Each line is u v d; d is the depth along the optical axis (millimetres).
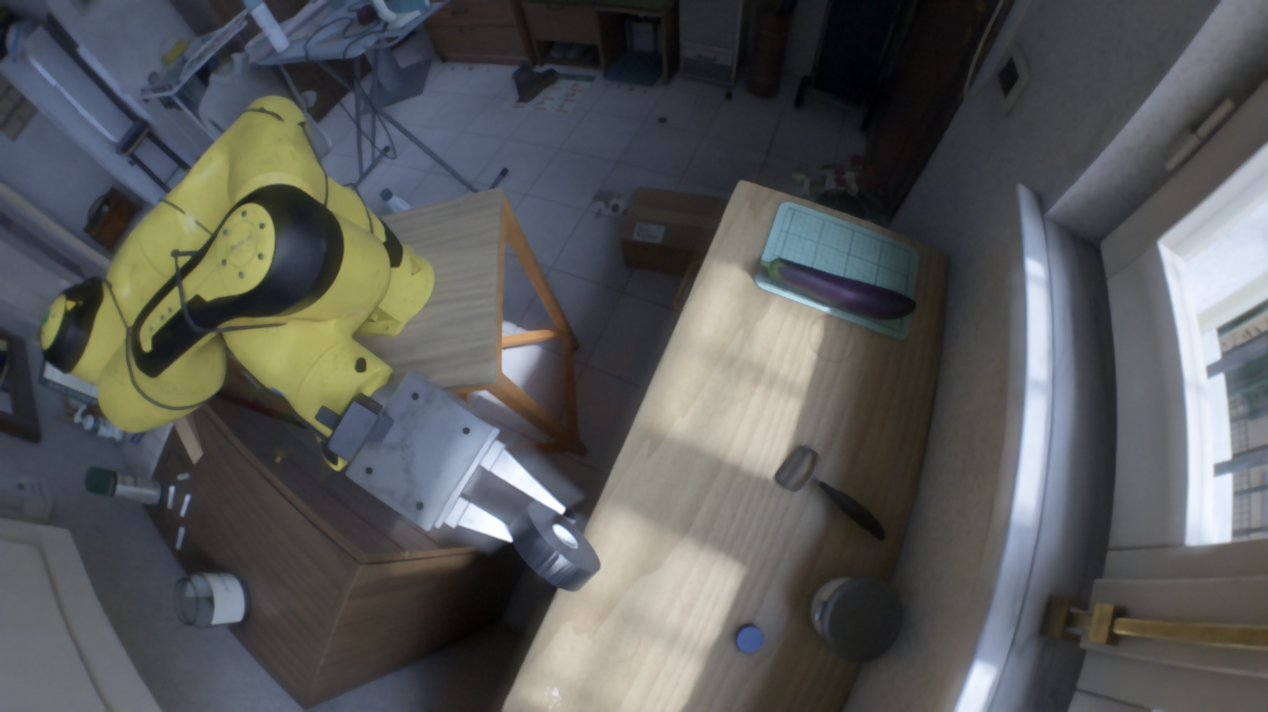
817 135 1814
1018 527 246
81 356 253
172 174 1965
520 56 2100
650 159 1806
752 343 566
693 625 439
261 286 227
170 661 303
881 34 1390
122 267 310
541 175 1820
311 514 514
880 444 500
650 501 499
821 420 519
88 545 331
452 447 342
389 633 586
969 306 493
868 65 1545
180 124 1673
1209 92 139
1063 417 272
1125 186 261
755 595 446
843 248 610
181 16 1335
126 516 467
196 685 305
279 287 235
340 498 640
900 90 1241
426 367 645
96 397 517
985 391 398
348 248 295
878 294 528
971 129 600
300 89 2005
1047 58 354
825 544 461
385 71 2123
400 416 335
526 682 421
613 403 1397
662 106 1950
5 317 477
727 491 496
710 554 469
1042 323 306
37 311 1259
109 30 970
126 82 1219
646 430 533
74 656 115
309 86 2053
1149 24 168
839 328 565
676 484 504
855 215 878
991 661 211
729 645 426
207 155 351
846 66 1607
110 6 902
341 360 322
